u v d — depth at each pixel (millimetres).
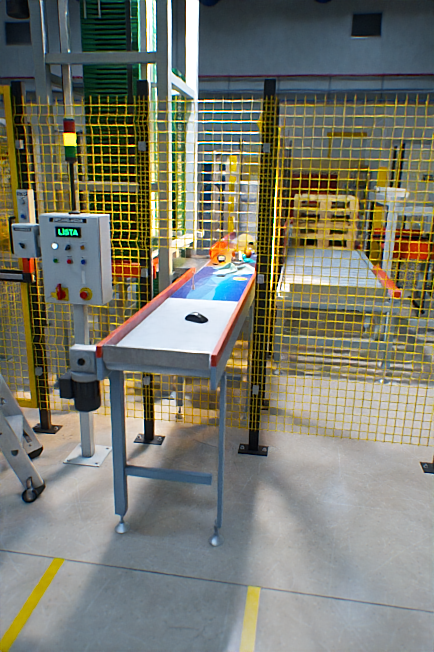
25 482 2566
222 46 20053
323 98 19981
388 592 2056
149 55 3182
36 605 1957
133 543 2297
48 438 3186
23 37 21179
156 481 2765
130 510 2522
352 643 1827
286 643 1821
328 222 6409
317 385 4090
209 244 12299
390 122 11381
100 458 2961
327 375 4302
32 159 5020
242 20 19686
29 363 3164
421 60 19083
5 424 2451
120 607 1957
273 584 2084
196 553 2245
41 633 1840
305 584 2087
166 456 3012
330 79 19730
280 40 19664
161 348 1923
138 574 2120
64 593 2017
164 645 1803
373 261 7869
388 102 19651
